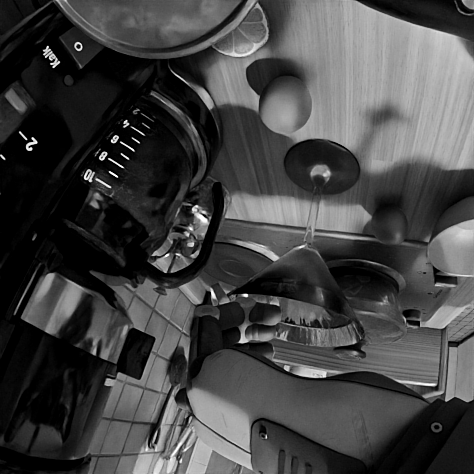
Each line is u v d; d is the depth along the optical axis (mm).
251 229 457
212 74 261
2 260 127
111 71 183
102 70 177
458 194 283
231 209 436
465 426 57
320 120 271
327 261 472
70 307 166
